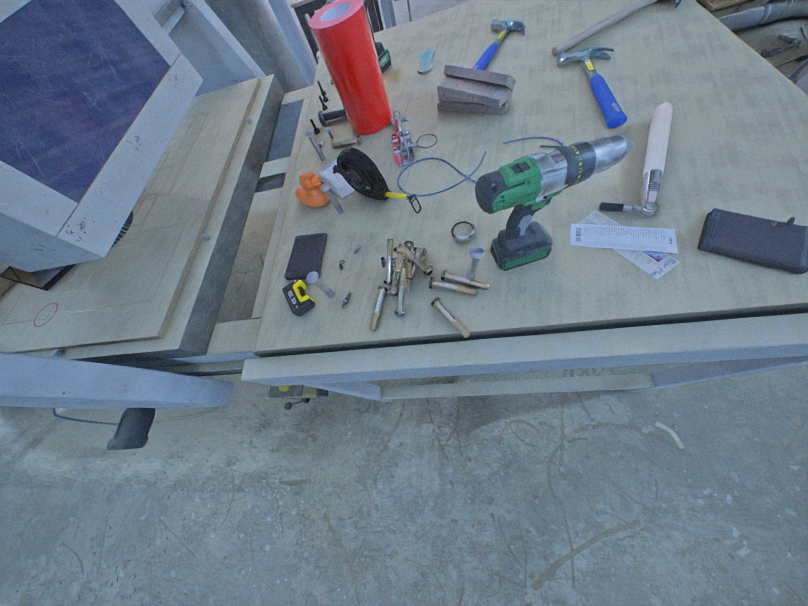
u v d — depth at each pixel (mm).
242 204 948
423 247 615
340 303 602
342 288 619
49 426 1788
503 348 499
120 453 1581
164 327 706
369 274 618
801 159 504
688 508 966
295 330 599
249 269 1986
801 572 854
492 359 495
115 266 853
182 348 687
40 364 549
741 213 487
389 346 590
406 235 641
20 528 1526
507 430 1189
